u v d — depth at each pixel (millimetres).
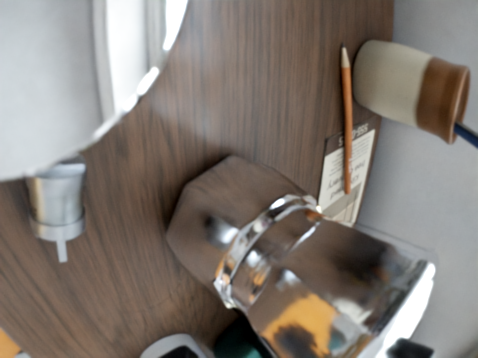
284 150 228
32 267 134
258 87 186
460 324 300
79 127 56
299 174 255
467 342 288
